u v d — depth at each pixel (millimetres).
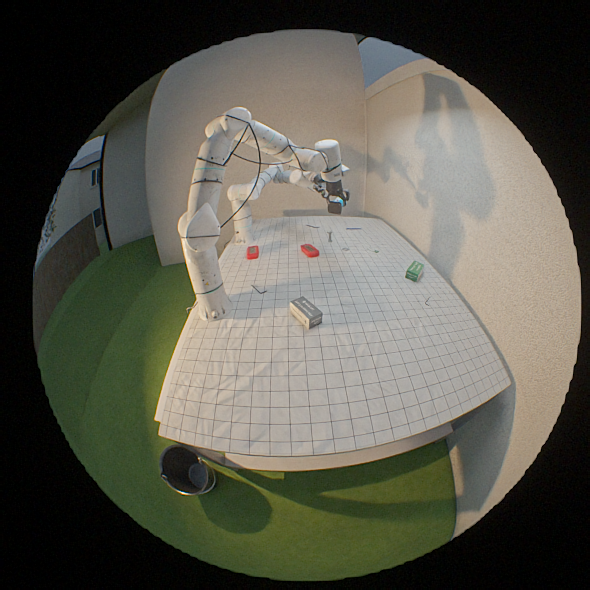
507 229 513
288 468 729
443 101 468
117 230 4112
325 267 1124
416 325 779
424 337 726
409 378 593
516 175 306
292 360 668
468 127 443
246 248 1340
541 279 340
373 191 2160
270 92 1413
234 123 405
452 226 963
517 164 255
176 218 2396
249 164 2099
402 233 1658
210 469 741
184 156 1838
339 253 1260
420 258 1264
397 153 1374
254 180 1203
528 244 392
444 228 1051
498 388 475
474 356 621
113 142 1967
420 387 561
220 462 672
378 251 1302
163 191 2089
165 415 465
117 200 3495
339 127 1827
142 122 2083
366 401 546
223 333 755
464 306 869
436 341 705
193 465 821
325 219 1830
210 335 744
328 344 719
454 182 815
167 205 2240
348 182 2328
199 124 1565
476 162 552
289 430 483
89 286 2581
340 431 478
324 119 1750
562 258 167
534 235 336
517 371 471
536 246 340
